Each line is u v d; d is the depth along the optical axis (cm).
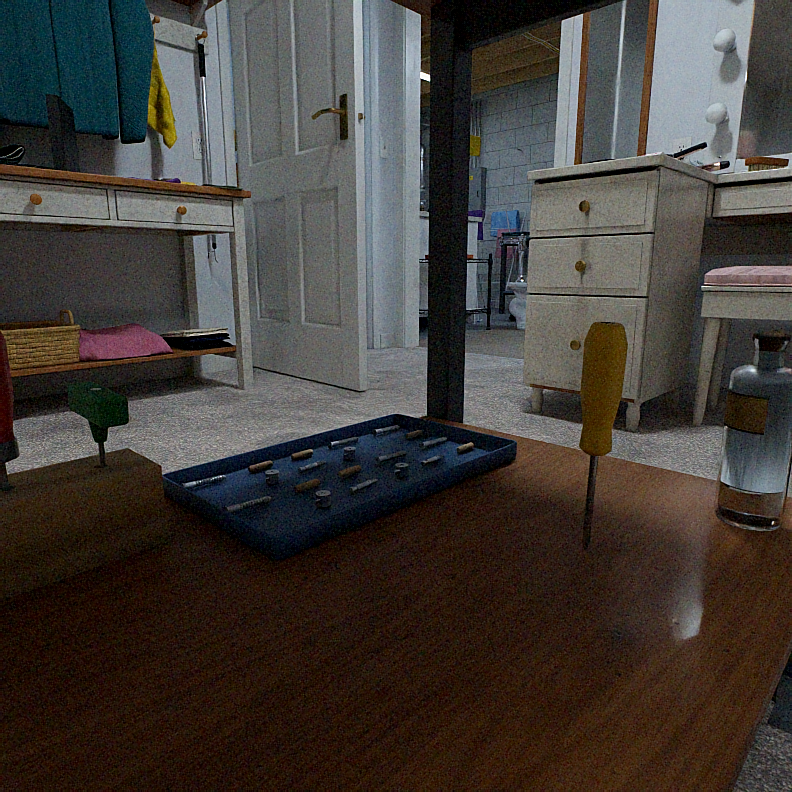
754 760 55.5
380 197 329.9
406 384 237.6
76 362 189.1
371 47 308.0
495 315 589.4
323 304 230.7
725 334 184.6
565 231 168.8
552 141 617.9
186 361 257.6
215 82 249.9
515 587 42.1
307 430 170.2
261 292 265.1
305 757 27.5
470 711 30.3
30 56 184.1
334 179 213.6
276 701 31.1
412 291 346.5
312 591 41.7
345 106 202.5
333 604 40.1
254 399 211.2
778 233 208.5
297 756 27.6
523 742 28.3
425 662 34.1
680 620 38.1
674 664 33.9
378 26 310.7
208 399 211.4
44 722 29.7
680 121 226.3
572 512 55.0
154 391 225.8
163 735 28.8
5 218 162.6
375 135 318.5
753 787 52.7
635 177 152.9
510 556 46.6
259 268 263.7
